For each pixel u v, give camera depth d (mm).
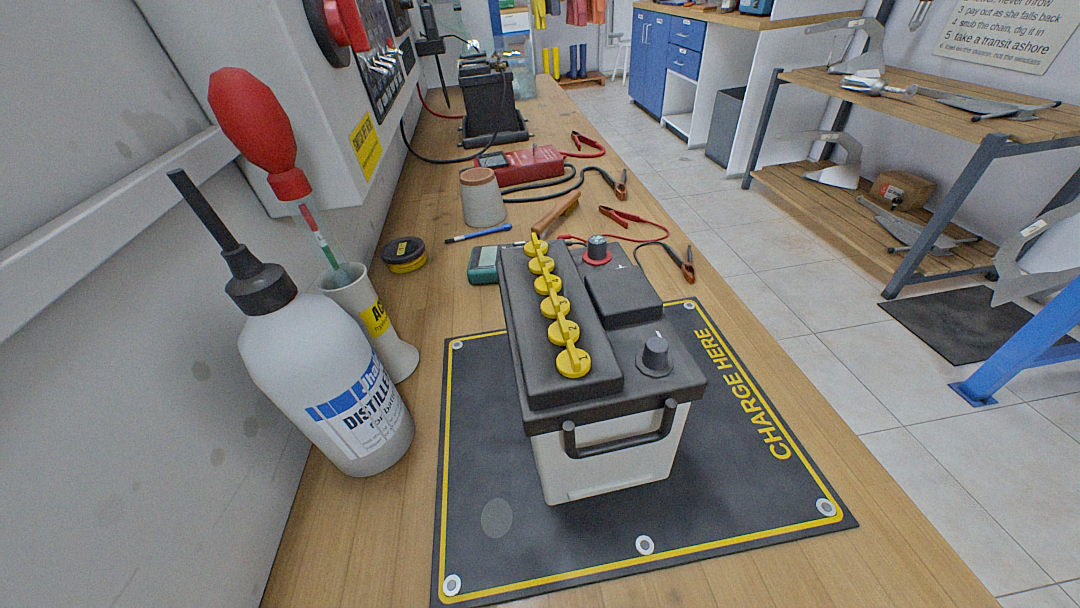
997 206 1720
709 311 523
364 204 695
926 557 300
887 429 1273
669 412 253
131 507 229
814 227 2189
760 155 2645
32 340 196
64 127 227
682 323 505
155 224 275
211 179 336
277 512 348
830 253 1999
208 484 283
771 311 1721
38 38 221
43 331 201
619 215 729
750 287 1852
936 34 1839
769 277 1896
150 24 296
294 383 283
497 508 351
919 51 1922
